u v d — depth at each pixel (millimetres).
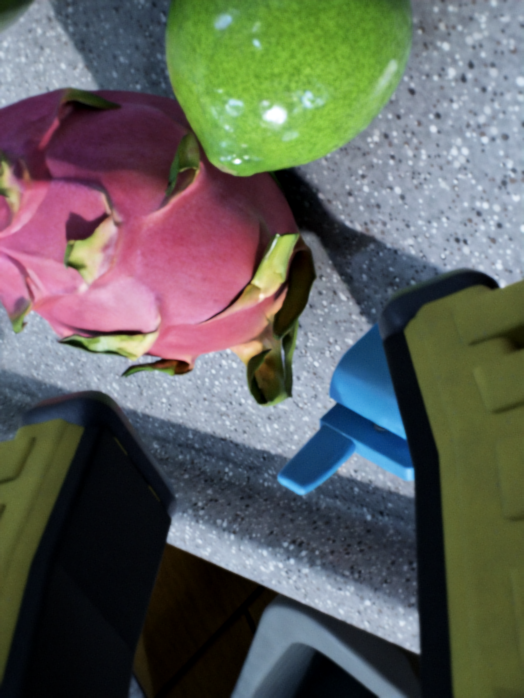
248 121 206
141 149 244
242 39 198
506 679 70
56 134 240
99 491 114
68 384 478
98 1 303
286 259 262
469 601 77
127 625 114
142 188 242
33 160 236
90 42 317
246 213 260
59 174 237
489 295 103
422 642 77
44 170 237
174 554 955
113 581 113
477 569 78
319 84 201
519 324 98
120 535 117
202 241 252
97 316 257
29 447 118
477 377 94
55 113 239
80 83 333
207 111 209
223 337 278
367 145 264
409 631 333
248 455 401
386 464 272
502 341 98
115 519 116
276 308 298
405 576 337
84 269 241
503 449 86
